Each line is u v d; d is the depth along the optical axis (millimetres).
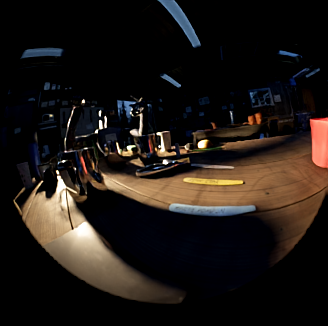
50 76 731
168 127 4656
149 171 242
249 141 365
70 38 412
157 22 837
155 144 382
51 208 63
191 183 182
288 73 1274
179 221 93
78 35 469
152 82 2954
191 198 136
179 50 1662
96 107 1879
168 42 1314
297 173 61
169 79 2664
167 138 524
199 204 118
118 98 2464
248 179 133
